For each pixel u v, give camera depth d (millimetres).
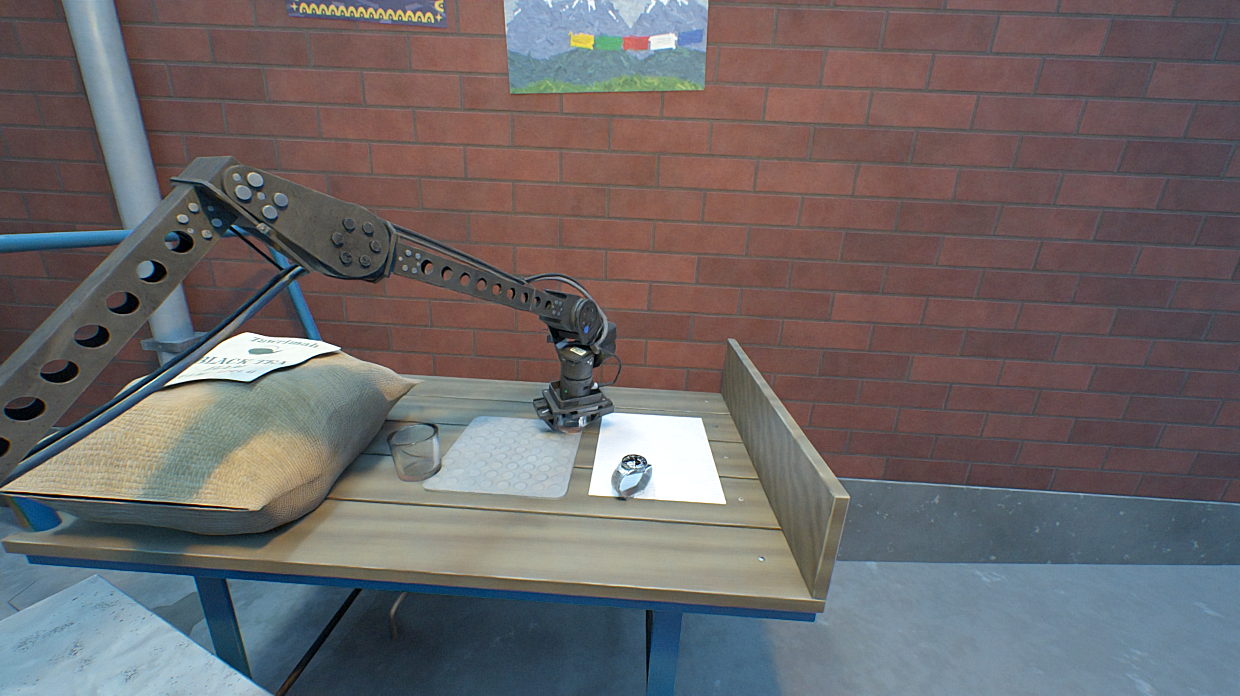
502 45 1013
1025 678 1022
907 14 961
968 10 954
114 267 306
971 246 1093
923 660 1067
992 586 1268
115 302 1239
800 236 1105
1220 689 987
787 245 1112
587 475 749
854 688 1008
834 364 1196
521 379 1250
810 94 1014
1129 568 1313
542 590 541
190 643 435
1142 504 1267
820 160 1053
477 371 1249
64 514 605
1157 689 991
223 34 1033
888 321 1156
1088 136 1013
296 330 1238
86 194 1155
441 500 669
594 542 600
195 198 333
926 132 1026
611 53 1007
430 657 1044
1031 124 1011
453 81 1039
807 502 554
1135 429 1211
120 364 1294
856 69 996
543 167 1085
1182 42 954
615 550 588
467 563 555
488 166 1090
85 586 491
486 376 1253
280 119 1081
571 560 568
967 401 1210
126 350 1280
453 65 1030
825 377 1208
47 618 453
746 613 556
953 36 969
